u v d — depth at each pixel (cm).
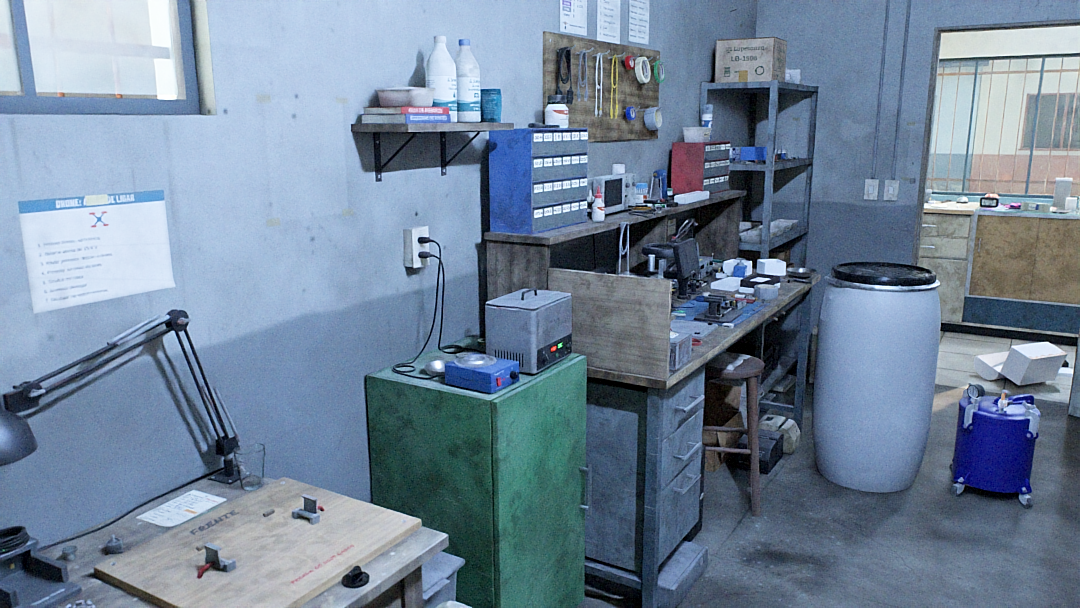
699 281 383.7
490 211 267.6
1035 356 488.6
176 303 179.4
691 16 412.1
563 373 239.8
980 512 341.3
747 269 406.1
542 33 294.6
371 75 222.9
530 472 229.6
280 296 204.3
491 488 217.1
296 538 158.3
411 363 241.7
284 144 200.0
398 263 241.3
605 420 264.2
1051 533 323.7
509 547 224.3
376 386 232.0
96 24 307.3
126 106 170.2
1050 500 351.6
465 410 216.4
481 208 274.4
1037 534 322.9
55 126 153.2
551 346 236.5
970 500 352.1
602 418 264.6
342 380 226.6
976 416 347.0
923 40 457.1
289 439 212.3
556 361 240.7
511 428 218.1
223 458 195.0
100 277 164.0
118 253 166.6
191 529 162.1
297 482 183.0
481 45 264.1
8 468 152.9
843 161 491.3
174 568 147.9
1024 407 350.0
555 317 237.1
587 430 268.6
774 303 344.2
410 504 234.1
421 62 240.0
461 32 254.5
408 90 213.8
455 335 269.8
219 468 194.3
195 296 183.3
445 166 253.8
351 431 232.1
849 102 483.3
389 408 231.0
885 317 339.5
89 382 164.5
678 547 297.2
